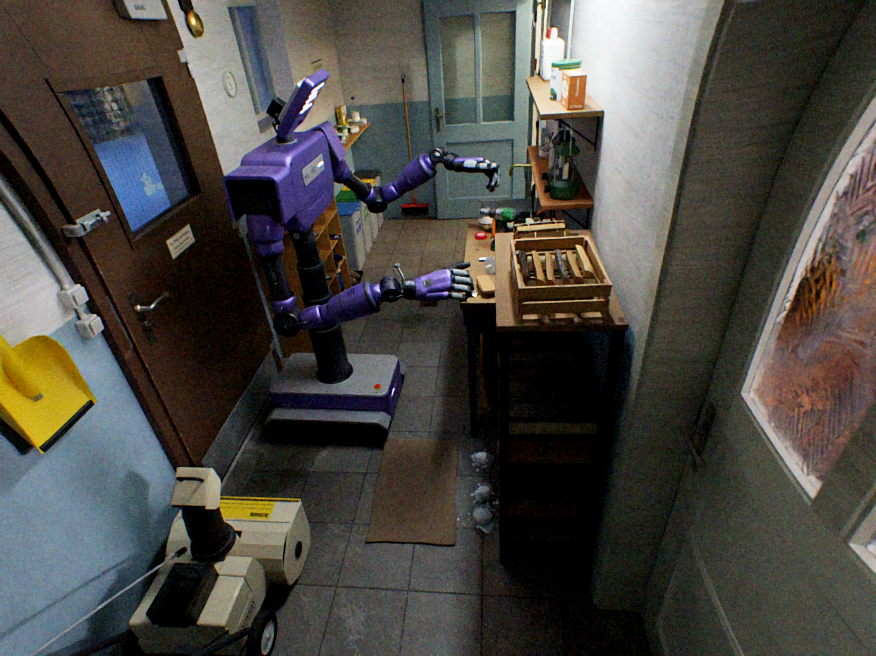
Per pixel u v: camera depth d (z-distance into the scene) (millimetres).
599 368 1866
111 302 1874
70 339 1749
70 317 1750
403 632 1918
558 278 1489
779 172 979
